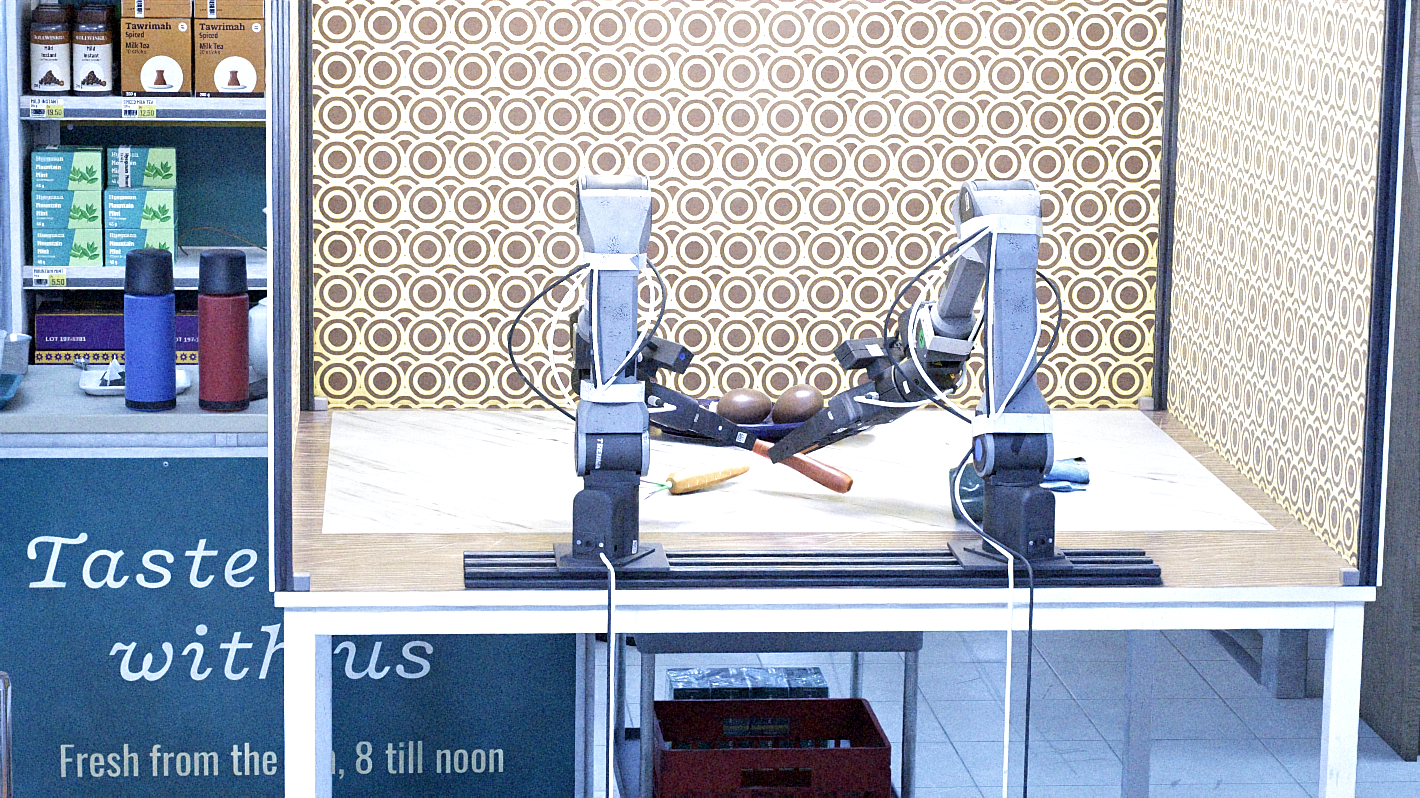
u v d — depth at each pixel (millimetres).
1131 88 5112
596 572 4008
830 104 5077
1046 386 5179
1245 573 4135
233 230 6939
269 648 5371
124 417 5295
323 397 5074
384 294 5068
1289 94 4475
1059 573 4057
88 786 5382
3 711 3275
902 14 5063
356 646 5383
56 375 5613
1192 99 5017
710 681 5853
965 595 4039
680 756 5428
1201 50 4961
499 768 5438
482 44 5017
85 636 5340
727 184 5084
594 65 5037
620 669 5986
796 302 5124
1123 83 5110
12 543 5305
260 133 6911
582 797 5459
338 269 5055
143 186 6723
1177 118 5106
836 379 5149
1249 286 4684
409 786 5430
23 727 5356
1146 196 5142
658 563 4019
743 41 5050
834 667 7295
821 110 5077
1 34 6708
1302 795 6436
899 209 5113
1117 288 5163
